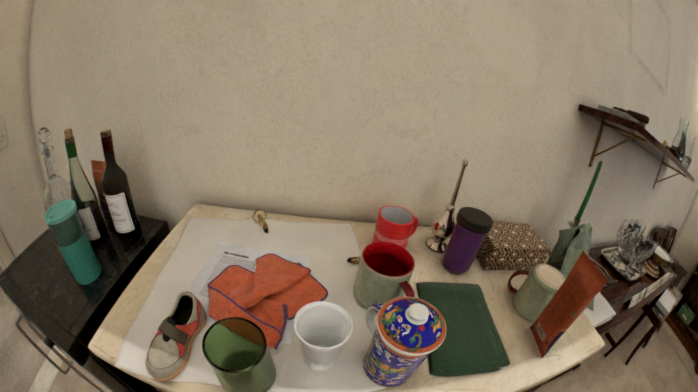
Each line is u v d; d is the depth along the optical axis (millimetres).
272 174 613
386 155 603
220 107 535
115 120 517
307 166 608
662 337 682
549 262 623
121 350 212
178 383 211
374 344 260
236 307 338
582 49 467
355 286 413
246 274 430
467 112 561
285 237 557
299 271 454
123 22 402
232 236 526
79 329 231
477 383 266
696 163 671
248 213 622
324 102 544
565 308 267
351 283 456
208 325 313
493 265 514
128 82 478
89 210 405
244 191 630
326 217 670
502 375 272
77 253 303
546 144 599
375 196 649
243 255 478
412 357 223
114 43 422
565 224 739
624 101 525
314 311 295
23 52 294
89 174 580
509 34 473
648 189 714
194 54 474
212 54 479
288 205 651
